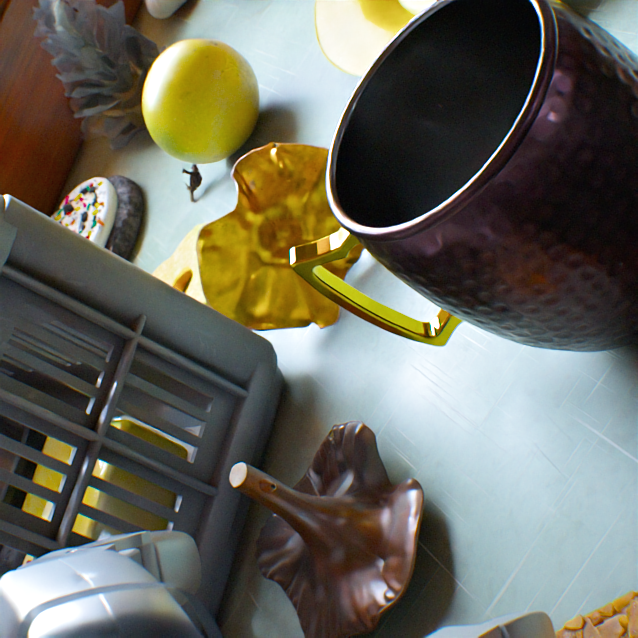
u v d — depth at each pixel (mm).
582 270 298
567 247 292
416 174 373
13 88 833
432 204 376
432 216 290
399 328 378
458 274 302
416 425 414
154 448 447
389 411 430
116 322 446
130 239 689
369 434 411
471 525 370
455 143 378
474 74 365
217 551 448
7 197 425
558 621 326
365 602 372
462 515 375
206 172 662
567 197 286
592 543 330
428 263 304
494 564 355
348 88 575
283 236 501
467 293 309
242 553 460
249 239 490
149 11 822
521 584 343
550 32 287
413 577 379
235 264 495
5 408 413
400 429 420
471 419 393
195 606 215
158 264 654
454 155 379
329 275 368
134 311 445
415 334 381
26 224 423
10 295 421
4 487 546
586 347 331
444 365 417
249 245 491
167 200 687
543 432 364
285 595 427
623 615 304
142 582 214
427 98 367
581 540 333
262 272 493
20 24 844
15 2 844
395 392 432
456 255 297
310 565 402
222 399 470
